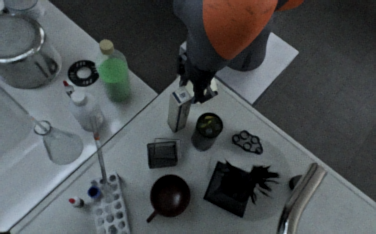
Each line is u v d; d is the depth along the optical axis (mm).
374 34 2415
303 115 2013
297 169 891
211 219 799
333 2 2527
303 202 741
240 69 1208
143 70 2019
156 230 771
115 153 846
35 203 767
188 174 844
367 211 862
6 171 793
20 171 797
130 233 750
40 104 883
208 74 576
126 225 700
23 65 803
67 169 812
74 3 2197
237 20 401
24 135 1037
